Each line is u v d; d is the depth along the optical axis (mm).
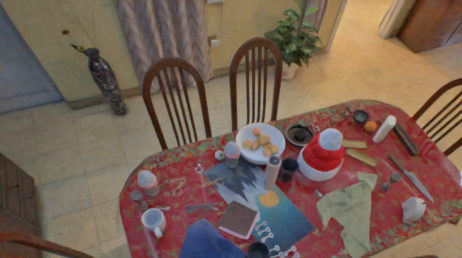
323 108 1466
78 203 1936
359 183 1232
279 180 1231
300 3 2379
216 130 2345
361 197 1210
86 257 1214
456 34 3047
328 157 1106
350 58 2968
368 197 1192
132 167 2110
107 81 2015
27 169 2038
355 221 1146
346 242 1108
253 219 1110
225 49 2458
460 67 3025
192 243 1048
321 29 2708
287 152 1311
